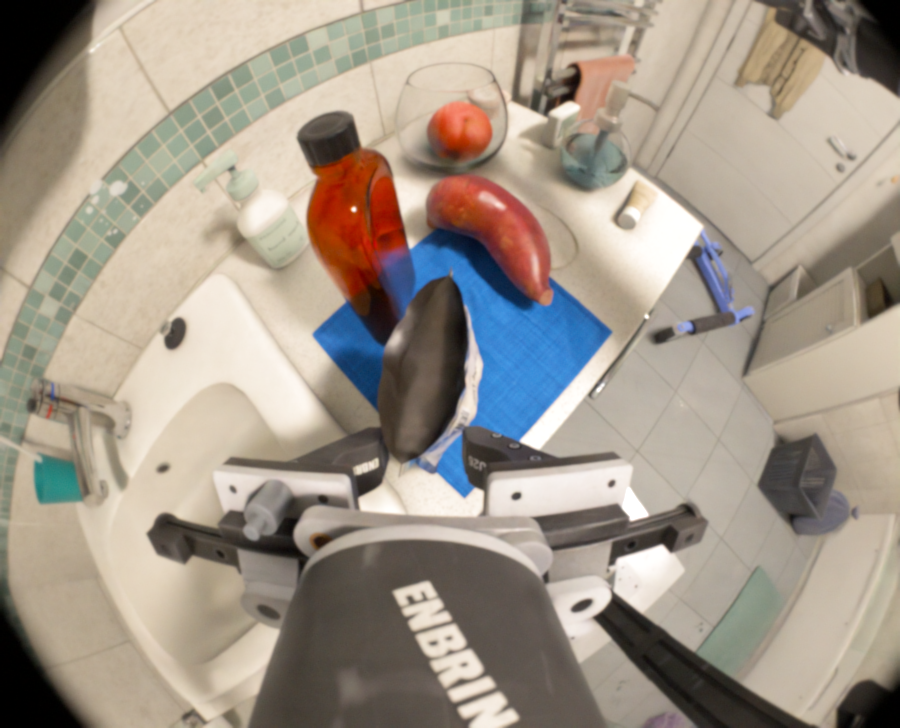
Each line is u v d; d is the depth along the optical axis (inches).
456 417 5.25
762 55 19.96
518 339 12.41
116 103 3.39
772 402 43.82
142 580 8.71
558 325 12.63
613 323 12.81
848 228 28.63
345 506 2.87
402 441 5.25
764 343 45.43
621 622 13.61
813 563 34.28
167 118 5.89
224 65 6.07
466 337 5.53
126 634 10.57
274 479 2.72
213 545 2.36
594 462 3.33
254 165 11.25
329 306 12.67
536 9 12.88
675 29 23.28
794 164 31.81
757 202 45.25
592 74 17.73
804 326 34.70
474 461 5.11
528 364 12.12
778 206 41.32
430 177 15.00
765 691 19.69
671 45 27.00
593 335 12.57
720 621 34.22
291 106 10.22
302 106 10.66
